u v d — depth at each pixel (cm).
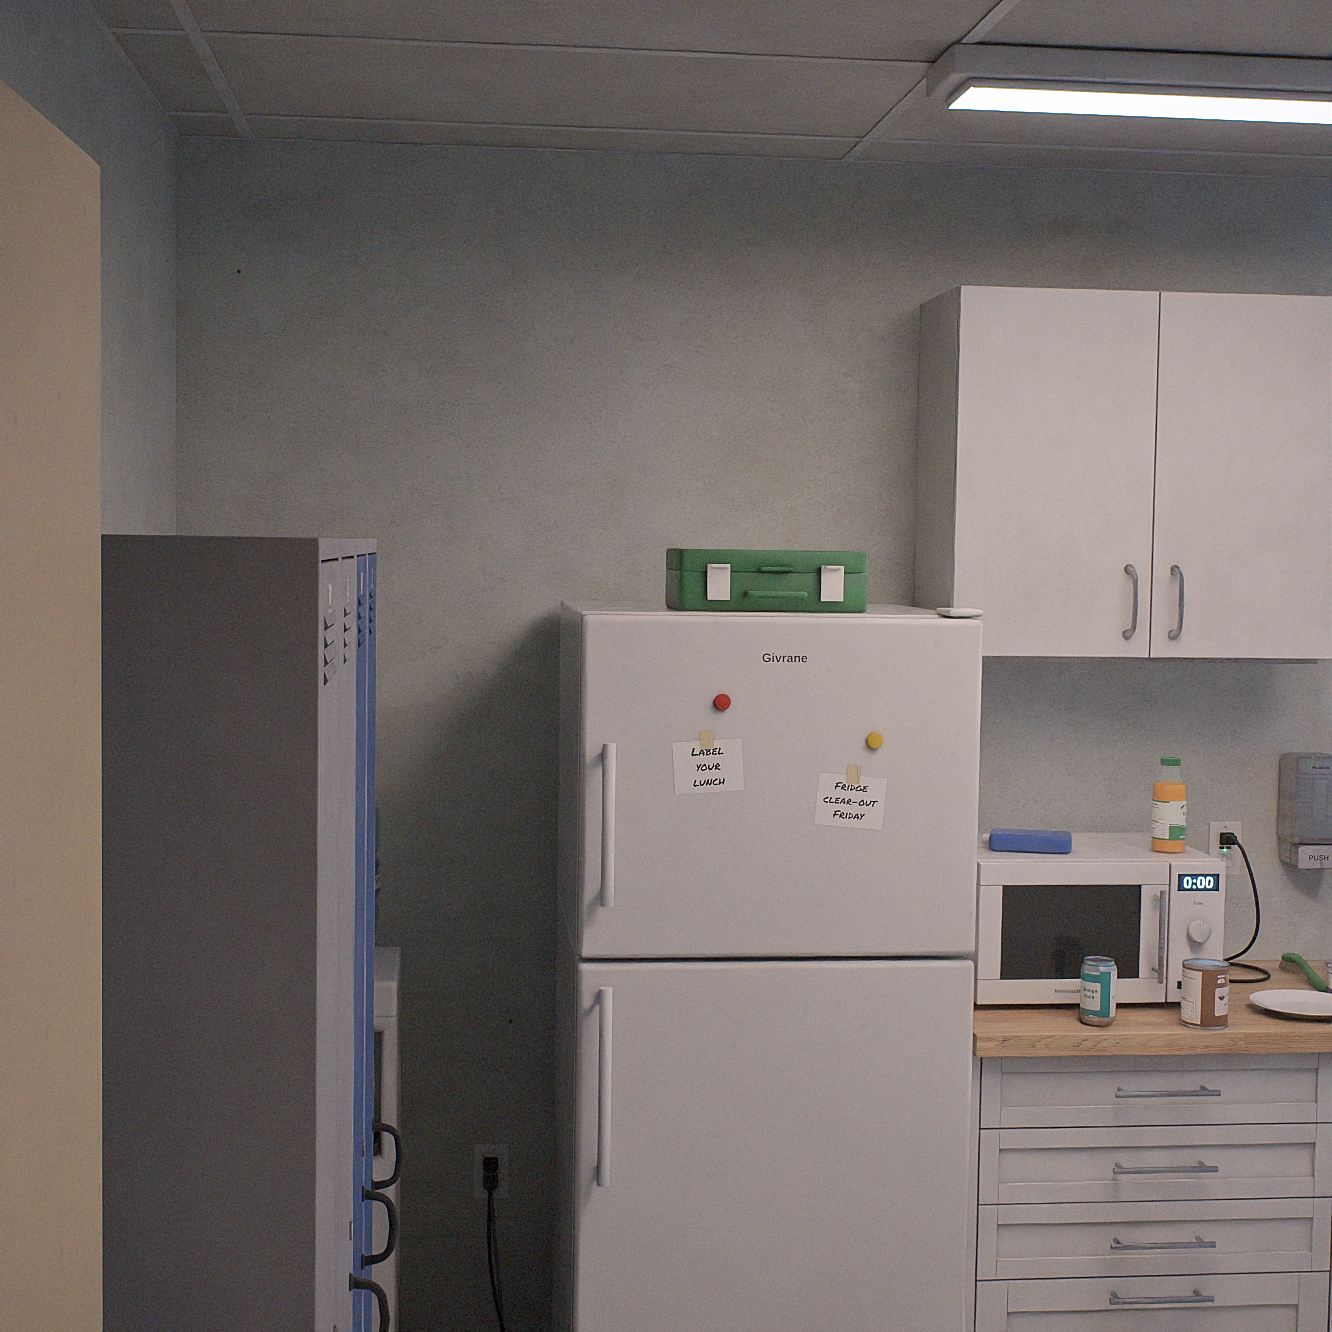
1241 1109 369.3
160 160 373.8
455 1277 413.8
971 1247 365.1
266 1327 168.8
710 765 337.2
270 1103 167.7
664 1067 339.5
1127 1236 369.1
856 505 413.3
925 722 340.9
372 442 401.6
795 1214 343.7
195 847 165.7
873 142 390.2
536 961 411.7
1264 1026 368.9
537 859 410.4
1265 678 425.4
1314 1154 371.8
